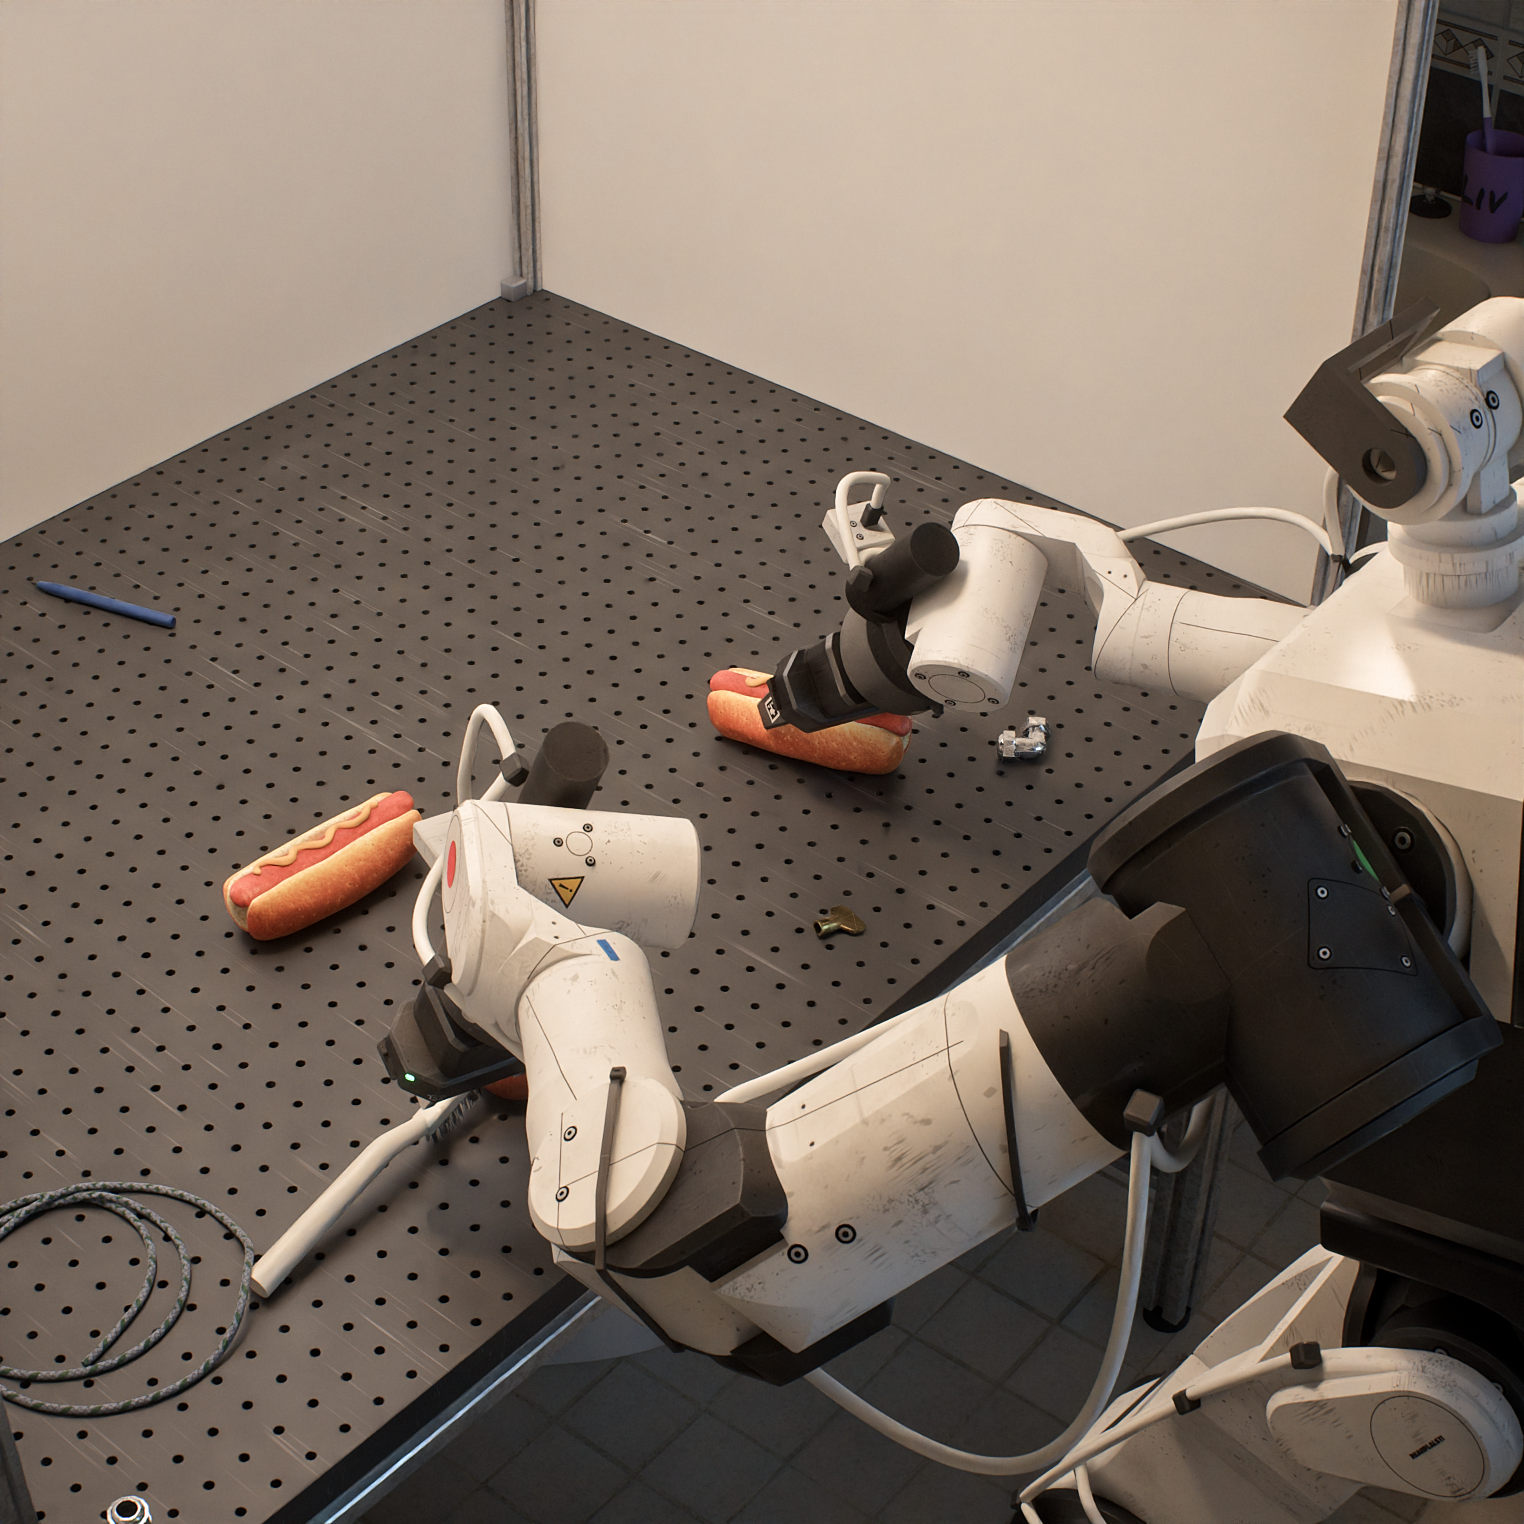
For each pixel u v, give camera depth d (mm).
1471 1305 1227
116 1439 1317
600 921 1242
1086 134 1925
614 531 2067
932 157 2037
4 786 1780
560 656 1920
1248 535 1999
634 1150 1004
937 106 2009
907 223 2087
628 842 1244
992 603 1542
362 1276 1417
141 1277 1411
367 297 2270
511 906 1181
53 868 1706
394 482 2127
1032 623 1966
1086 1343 2417
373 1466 1342
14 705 1860
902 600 1579
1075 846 1742
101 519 2075
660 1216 988
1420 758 996
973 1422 2338
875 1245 967
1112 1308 2454
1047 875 1720
